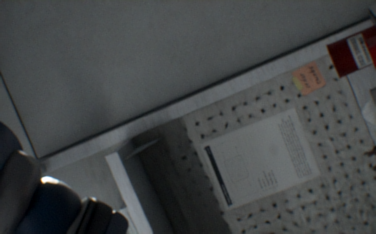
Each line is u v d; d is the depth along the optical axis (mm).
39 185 261
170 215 2823
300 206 2753
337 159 2716
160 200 2821
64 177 2910
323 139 2715
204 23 2772
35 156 2914
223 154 2768
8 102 2903
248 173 2764
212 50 2779
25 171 259
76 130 2883
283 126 2727
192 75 2800
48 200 257
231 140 2758
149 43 2808
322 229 2752
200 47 2784
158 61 2811
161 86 2820
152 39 2805
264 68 2682
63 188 262
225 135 2759
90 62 2846
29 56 2875
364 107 2543
